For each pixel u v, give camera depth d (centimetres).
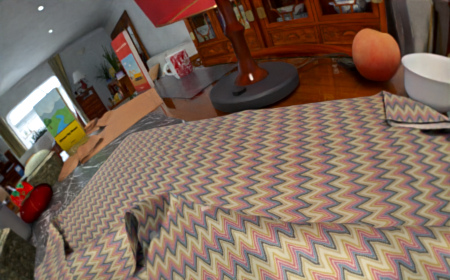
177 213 15.7
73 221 21.9
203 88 45.0
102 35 445.4
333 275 7.3
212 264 11.5
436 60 12.3
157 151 28.3
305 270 8.3
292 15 101.8
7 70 203.6
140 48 357.8
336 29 87.8
